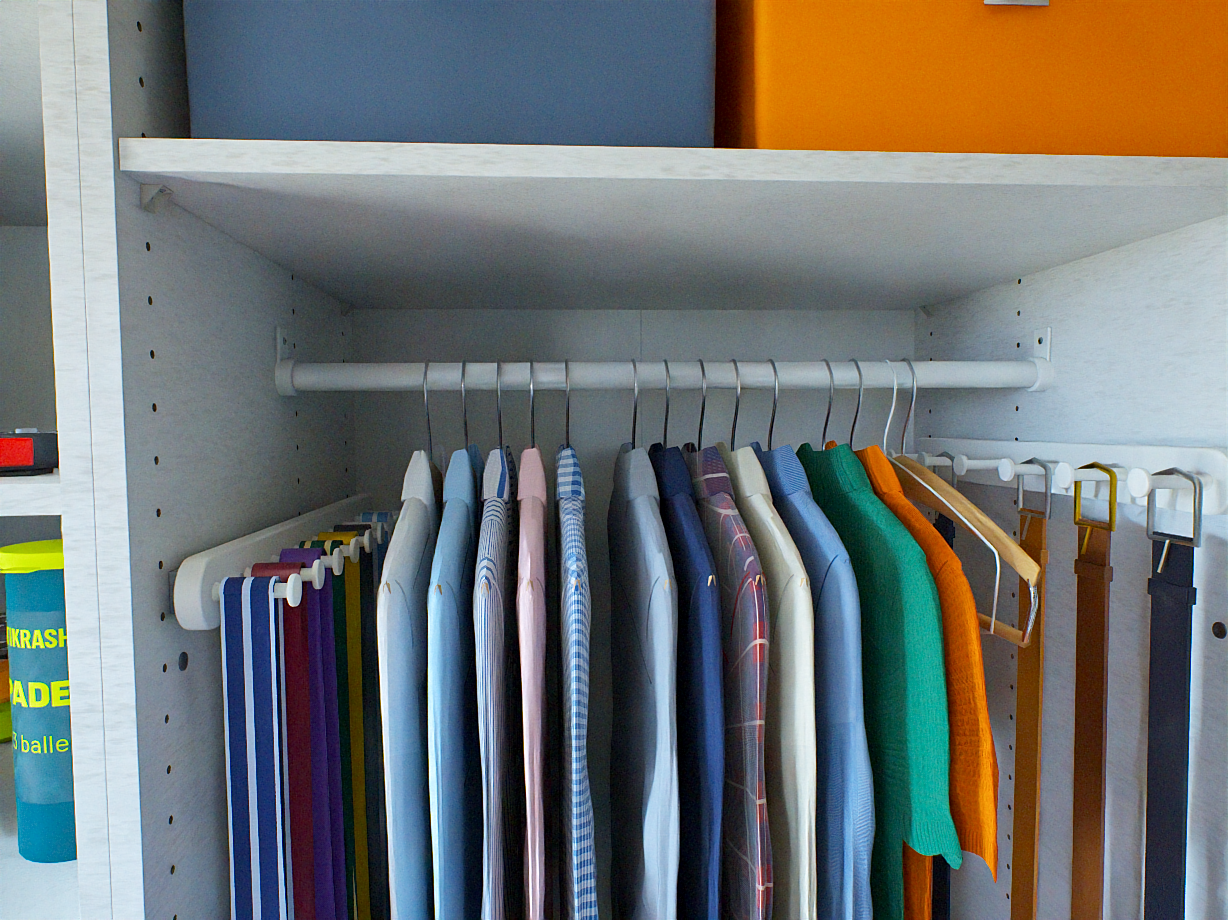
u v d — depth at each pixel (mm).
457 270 771
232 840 521
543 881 556
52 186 457
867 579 663
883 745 631
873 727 665
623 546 786
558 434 1049
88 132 457
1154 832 590
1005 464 726
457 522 626
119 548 471
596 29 504
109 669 474
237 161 468
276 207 544
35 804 547
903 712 598
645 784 638
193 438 558
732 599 604
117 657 474
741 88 567
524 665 545
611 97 508
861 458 742
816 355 1070
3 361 992
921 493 746
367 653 795
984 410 910
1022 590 748
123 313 468
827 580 599
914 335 1079
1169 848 576
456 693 578
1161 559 569
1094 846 655
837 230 623
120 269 465
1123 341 690
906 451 1087
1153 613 586
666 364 757
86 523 468
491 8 498
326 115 495
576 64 505
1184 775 561
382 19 493
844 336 1072
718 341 1059
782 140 526
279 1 489
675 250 690
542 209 555
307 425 826
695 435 1063
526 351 1040
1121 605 696
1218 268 592
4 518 1002
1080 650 668
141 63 493
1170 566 570
